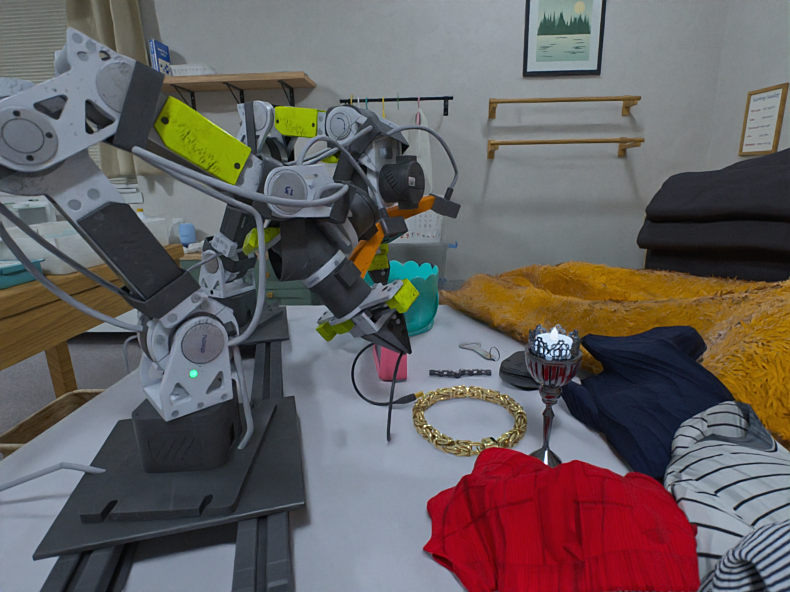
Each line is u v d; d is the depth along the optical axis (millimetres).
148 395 425
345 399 659
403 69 2465
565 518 339
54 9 2515
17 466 515
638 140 2317
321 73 2489
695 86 2418
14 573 372
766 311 544
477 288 1070
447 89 2481
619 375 594
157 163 332
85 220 331
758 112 2097
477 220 2660
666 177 2547
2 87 289
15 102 287
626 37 2373
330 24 2423
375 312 510
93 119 365
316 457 524
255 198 345
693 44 2366
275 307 970
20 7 2518
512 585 322
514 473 427
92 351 2439
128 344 2535
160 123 352
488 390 647
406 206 615
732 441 426
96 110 334
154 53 2349
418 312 903
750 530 321
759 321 531
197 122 370
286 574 321
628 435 498
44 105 306
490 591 341
